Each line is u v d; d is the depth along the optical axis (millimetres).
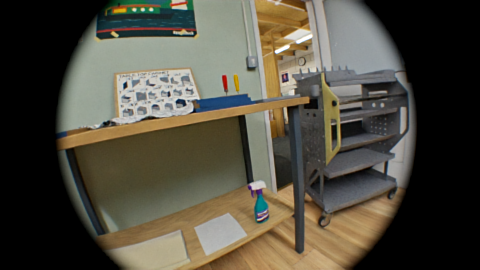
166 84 885
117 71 834
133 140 905
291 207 877
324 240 900
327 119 925
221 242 700
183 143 1047
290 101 657
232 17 1139
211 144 1141
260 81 1291
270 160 1398
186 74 964
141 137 925
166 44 947
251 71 1253
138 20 853
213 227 803
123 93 774
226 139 1194
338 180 1336
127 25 828
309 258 801
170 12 934
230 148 1216
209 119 498
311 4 1627
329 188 1248
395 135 1035
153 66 924
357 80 903
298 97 715
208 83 1096
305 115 1178
